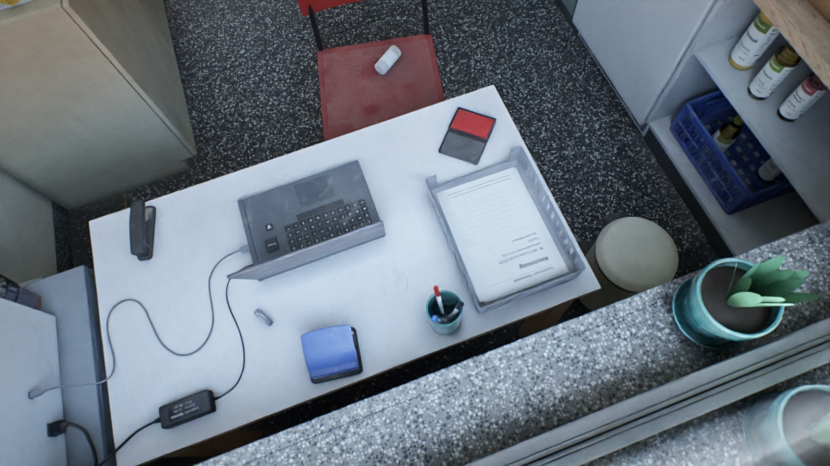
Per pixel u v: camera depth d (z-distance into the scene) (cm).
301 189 130.0
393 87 178.4
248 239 125.4
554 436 77.3
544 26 244.2
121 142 195.9
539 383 90.8
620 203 206.7
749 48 153.1
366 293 121.0
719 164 178.6
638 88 197.5
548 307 117.3
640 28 183.8
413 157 134.6
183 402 110.7
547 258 121.3
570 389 90.1
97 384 119.2
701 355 91.1
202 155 226.6
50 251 198.0
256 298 122.0
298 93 236.8
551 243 122.8
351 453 88.1
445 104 140.6
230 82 241.5
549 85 230.9
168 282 124.8
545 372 91.5
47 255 195.3
